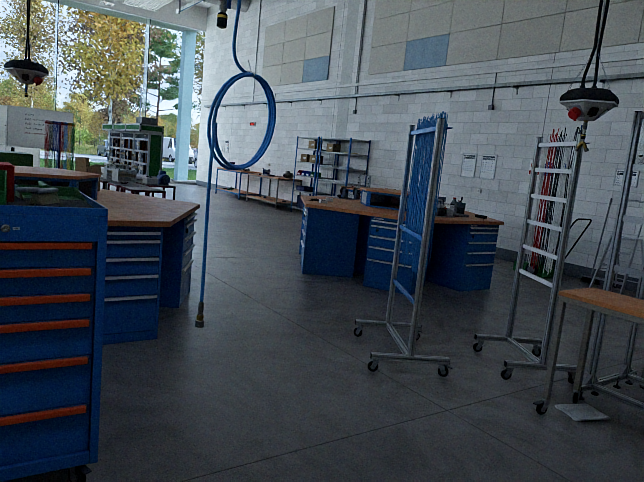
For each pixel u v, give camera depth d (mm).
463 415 3170
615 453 2894
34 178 3983
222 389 3198
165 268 4664
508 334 4344
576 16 8311
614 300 3068
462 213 7196
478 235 6544
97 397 2096
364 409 3120
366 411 3097
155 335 3907
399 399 3303
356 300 5614
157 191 7786
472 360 4134
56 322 1972
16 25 43750
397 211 6675
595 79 3288
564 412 3349
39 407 2009
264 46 16525
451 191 10431
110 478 2250
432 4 10784
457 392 3497
